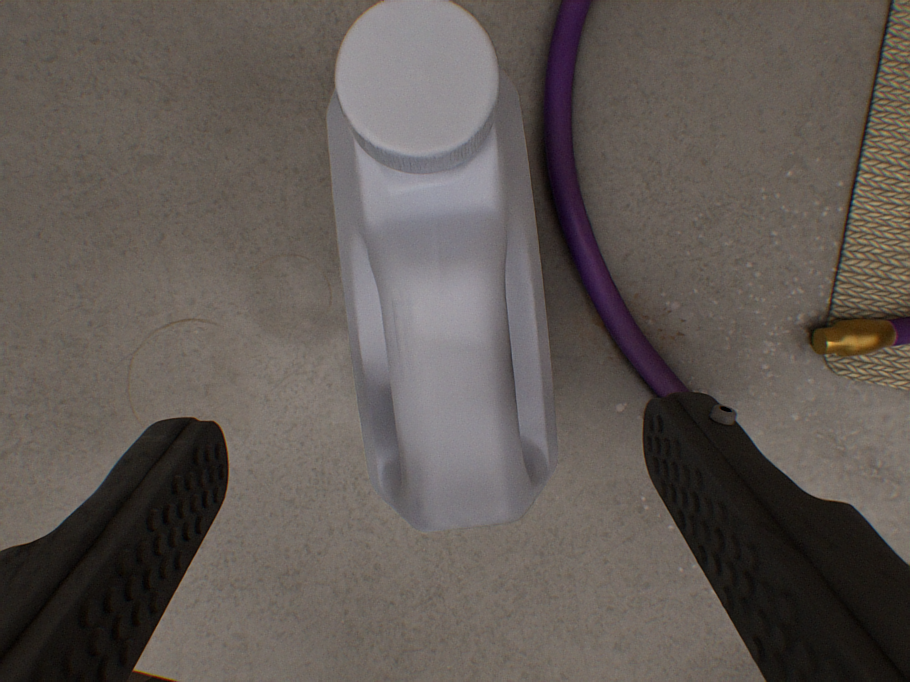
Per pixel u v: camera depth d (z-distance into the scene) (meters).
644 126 0.331
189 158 0.328
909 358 0.335
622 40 0.330
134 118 0.327
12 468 0.332
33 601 0.067
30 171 0.327
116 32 0.325
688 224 0.333
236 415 0.333
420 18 0.129
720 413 0.097
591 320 0.334
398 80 0.130
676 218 0.333
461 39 0.130
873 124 0.331
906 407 0.339
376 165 0.147
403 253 0.137
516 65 0.329
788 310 0.336
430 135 0.130
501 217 0.149
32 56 0.325
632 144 0.332
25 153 0.327
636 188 0.332
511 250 0.169
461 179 0.147
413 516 0.139
